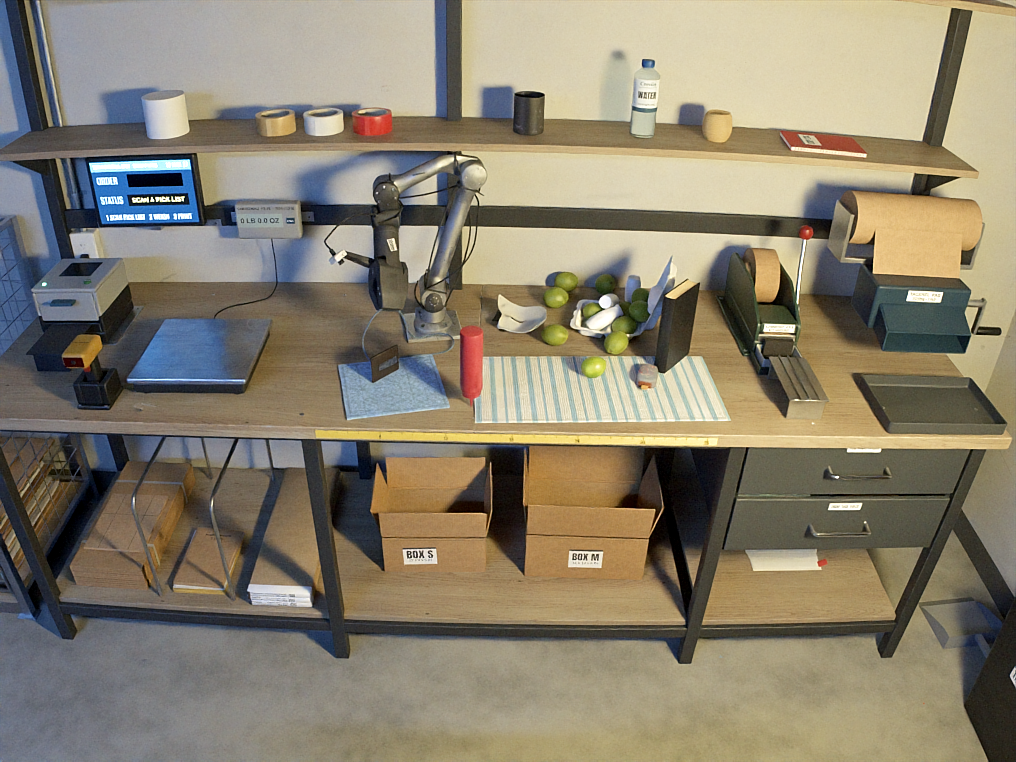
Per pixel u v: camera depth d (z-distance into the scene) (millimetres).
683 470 2963
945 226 2067
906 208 2065
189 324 2202
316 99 2245
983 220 2399
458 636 2538
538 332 2303
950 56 2074
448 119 2220
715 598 2439
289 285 2529
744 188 2372
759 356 2159
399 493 2639
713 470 2291
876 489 2062
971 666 2405
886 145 2188
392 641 2515
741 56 2158
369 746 2201
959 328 2034
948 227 2068
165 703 2284
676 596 2447
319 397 2021
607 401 2020
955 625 2546
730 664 2447
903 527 2137
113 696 2291
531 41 2152
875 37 2110
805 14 2086
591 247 2489
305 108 2259
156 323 2325
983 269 2492
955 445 1928
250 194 2403
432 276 2211
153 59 2173
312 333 2282
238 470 2909
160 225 2348
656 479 2462
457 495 2648
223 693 2326
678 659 2455
